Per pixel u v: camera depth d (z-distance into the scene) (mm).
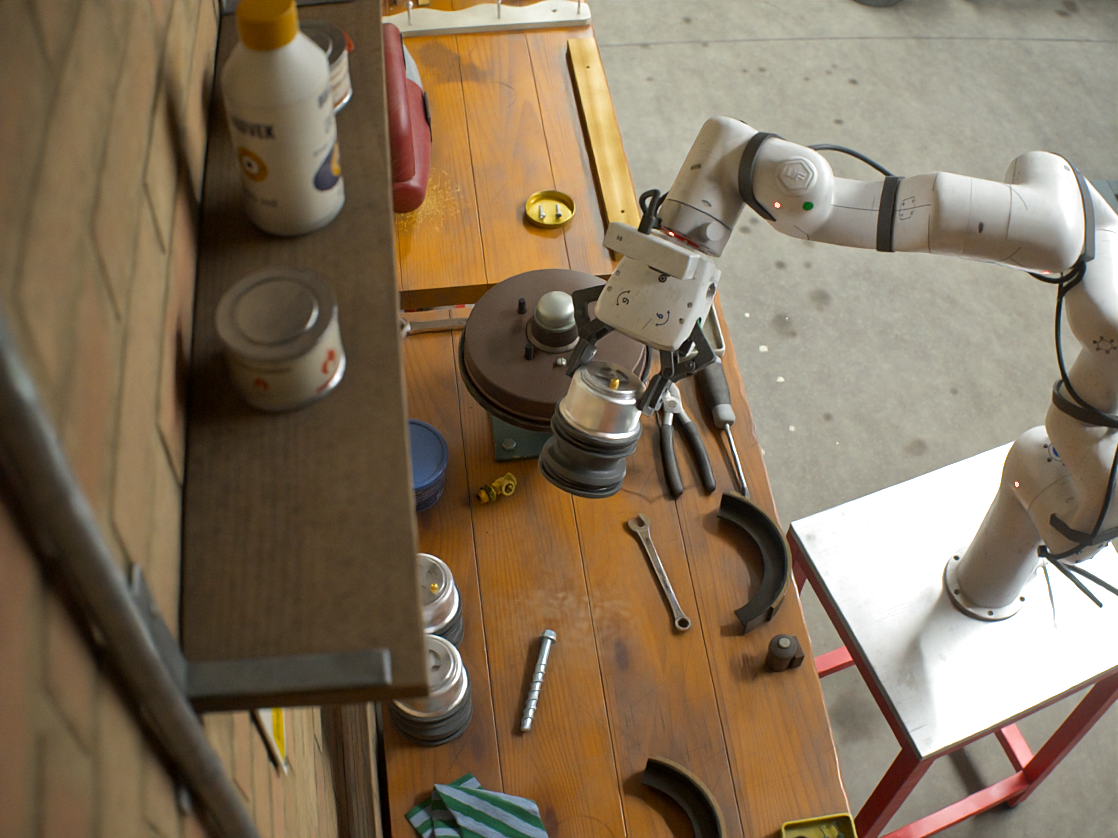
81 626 491
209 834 693
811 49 3538
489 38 2169
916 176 1308
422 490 1554
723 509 1581
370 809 1918
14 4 447
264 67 757
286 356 735
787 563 1519
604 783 1383
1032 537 1571
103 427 564
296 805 1085
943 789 2239
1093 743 2285
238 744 826
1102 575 1748
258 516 728
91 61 573
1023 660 1668
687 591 1532
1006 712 1622
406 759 1397
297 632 684
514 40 2166
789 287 2979
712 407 1676
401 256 1853
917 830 2056
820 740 1414
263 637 682
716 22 3602
